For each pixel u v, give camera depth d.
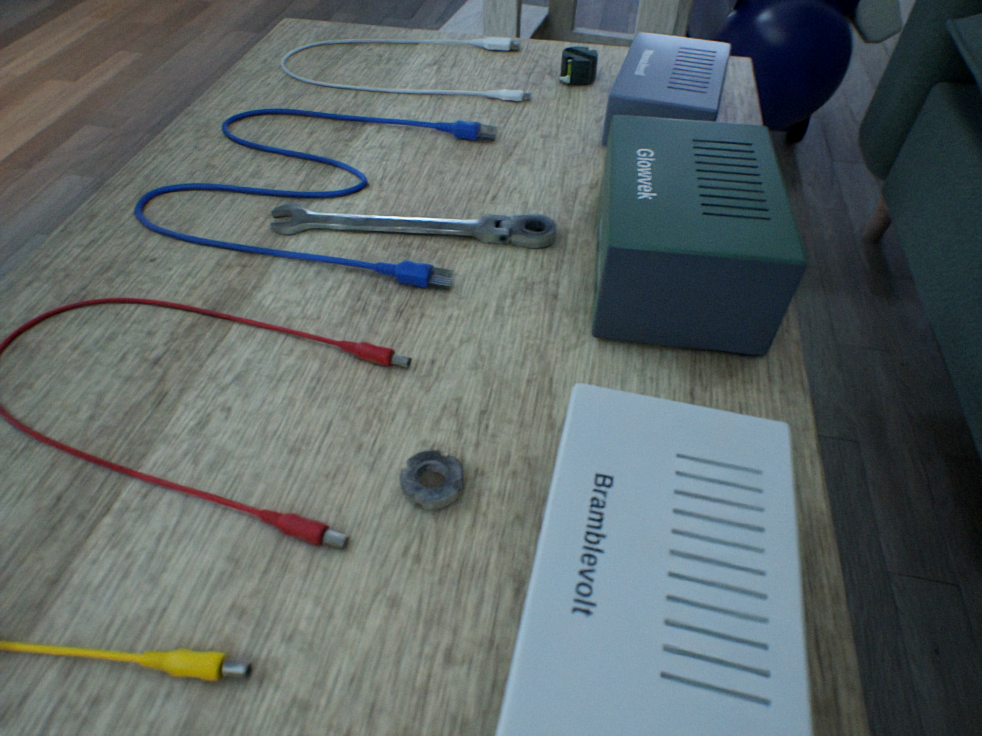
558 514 0.230
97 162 1.274
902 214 0.886
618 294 0.328
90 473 0.296
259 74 0.576
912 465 0.808
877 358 0.930
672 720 0.186
